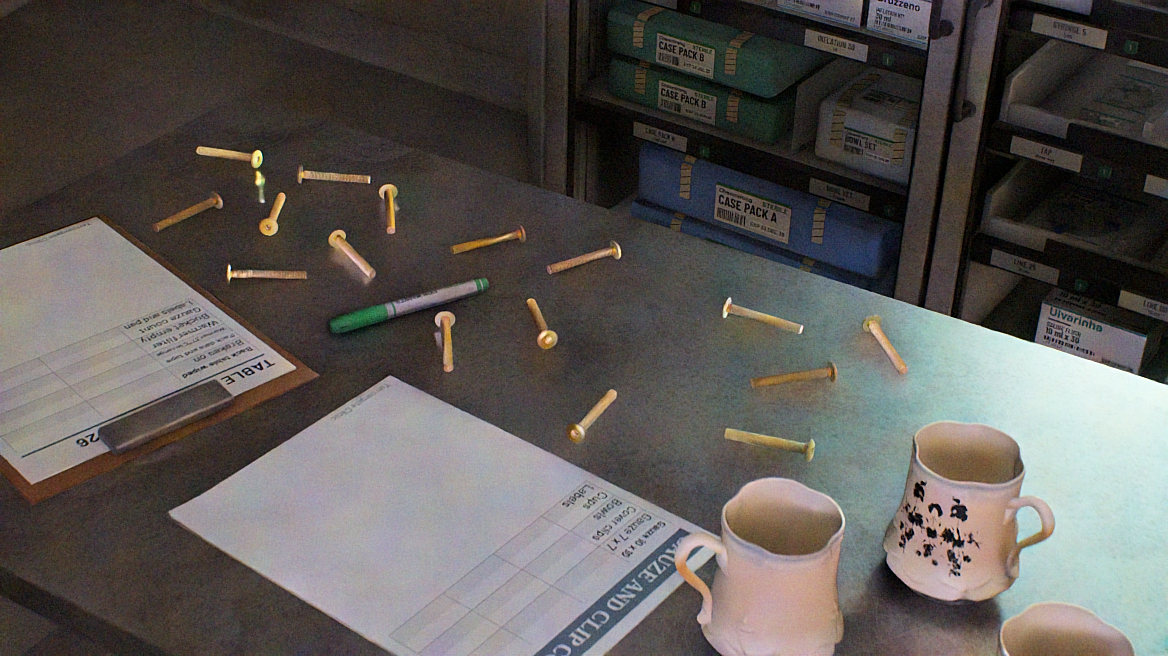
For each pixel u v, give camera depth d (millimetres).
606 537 1090
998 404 1227
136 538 1081
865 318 1297
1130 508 1129
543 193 1483
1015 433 1197
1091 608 1045
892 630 1024
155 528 1090
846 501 1128
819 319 1319
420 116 3577
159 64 3772
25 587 1055
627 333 1296
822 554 941
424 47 3707
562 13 2488
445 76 3709
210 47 3856
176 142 1551
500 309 1321
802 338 1295
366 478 1136
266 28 3953
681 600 1043
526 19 3510
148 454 1156
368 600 1034
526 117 3584
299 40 3900
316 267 1369
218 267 1366
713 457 1166
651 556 1075
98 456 1148
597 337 1291
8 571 1056
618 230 1431
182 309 1303
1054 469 1163
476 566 1063
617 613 1030
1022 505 996
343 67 3779
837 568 970
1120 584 1064
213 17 4003
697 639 1014
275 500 1115
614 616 1028
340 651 999
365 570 1057
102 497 1116
